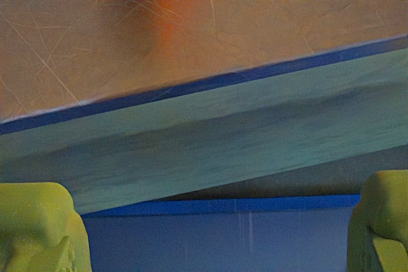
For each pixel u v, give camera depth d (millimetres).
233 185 1227
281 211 527
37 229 146
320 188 1221
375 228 146
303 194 1221
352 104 650
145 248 527
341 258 521
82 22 400
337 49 394
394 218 143
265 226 526
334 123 737
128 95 396
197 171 881
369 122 782
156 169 792
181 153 720
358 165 1223
